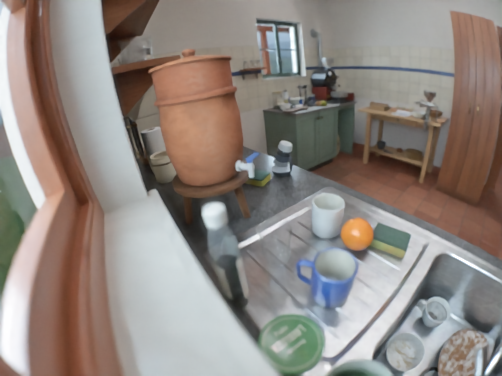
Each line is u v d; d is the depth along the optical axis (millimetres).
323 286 339
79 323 139
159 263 288
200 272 269
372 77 2742
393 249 442
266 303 398
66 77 299
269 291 427
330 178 2662
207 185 570
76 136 349
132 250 316
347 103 2727
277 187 808
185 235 619
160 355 169
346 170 2806
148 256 302
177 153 520
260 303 397
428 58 1937
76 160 331
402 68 2302
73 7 247
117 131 395
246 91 2527
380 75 2622
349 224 470
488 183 1739
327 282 329
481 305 304
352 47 2784
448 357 282
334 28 2868
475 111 1365
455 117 1585
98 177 401
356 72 2926
